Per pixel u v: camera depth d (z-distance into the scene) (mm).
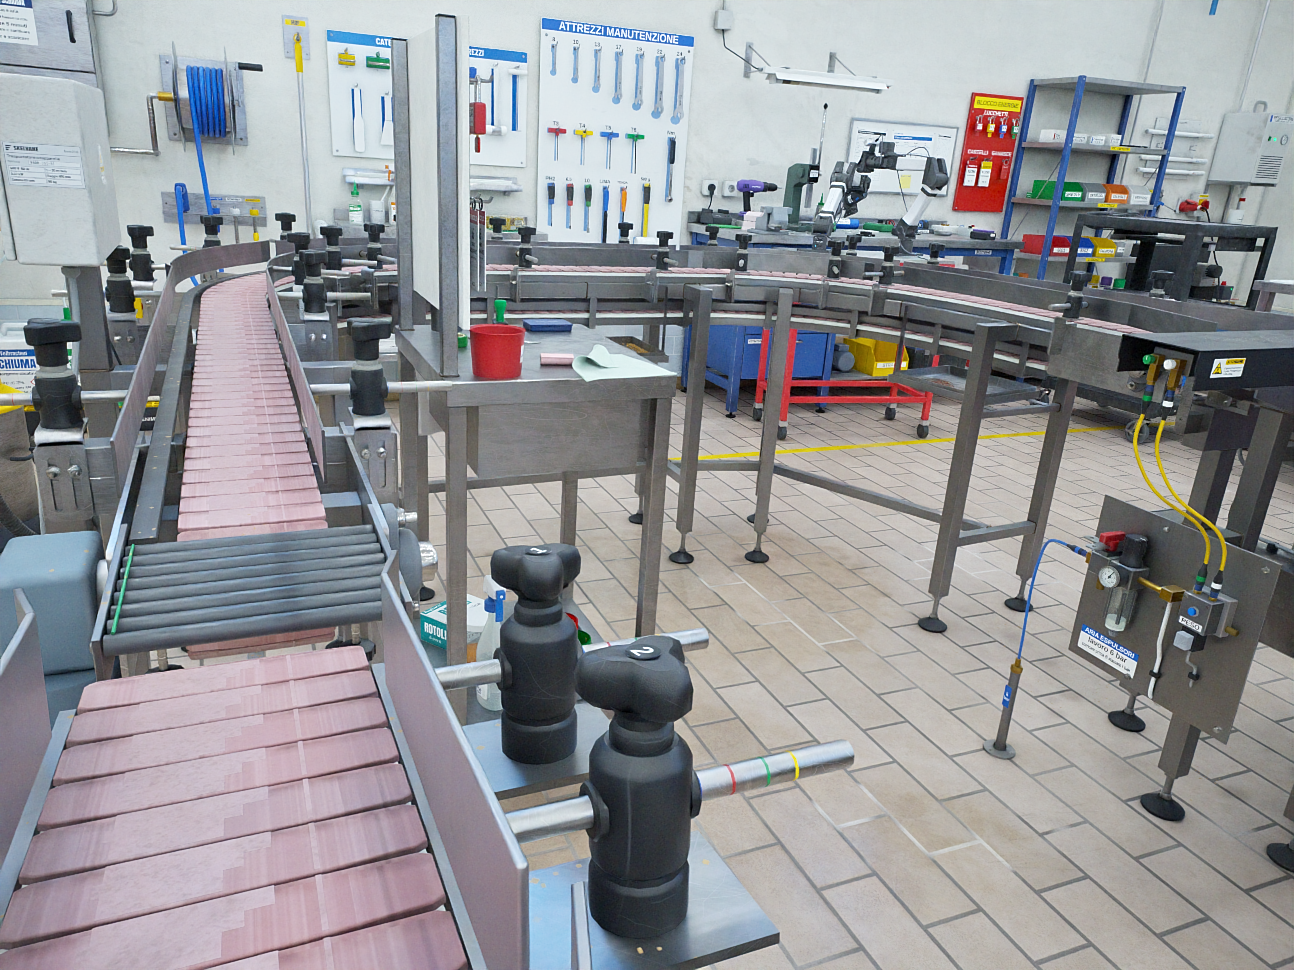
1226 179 6121
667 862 349
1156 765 2069
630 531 3164
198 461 914
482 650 1901
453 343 1472
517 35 4274
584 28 4357
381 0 4019
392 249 2362
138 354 1537
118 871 376
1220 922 1641
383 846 393
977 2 5143
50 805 420
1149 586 1696
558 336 1877
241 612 633
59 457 927
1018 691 2328
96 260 1200
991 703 2266
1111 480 4059
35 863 381
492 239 2719
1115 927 1611
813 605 2712
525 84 4344
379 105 4134
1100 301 2174
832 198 4262
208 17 3802
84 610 721
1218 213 6384
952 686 2330
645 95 4569
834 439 4412
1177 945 1584
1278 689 2425
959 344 2567
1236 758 2117
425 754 406
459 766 334
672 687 328
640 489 3204
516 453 1575
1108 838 1828
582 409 1597
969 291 2503
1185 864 1774
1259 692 2404
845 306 2757
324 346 1650
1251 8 5908
